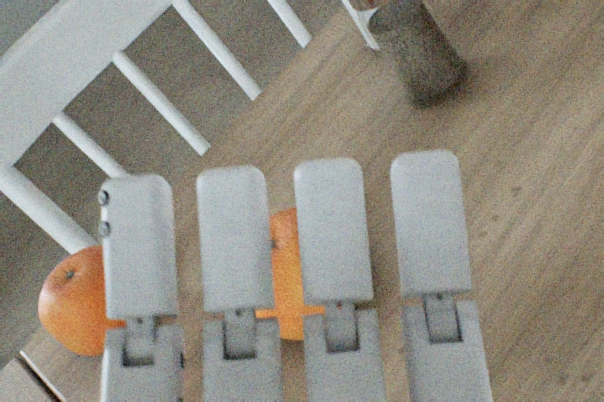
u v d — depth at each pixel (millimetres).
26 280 2296
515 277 414
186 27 2806
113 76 2858
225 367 186
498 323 402
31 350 588
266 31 2496
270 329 192
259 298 192
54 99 782
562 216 423
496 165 471
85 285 513
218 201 196
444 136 509
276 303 429
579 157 442
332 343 191
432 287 191
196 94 2467
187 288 542
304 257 194
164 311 193
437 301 193
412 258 193
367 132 550
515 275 415
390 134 537
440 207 194
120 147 2501
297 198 197
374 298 454
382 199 501
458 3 592
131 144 2478
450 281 191
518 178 456
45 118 779
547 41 516
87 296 510
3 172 762
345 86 597
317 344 188
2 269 2407
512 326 397
